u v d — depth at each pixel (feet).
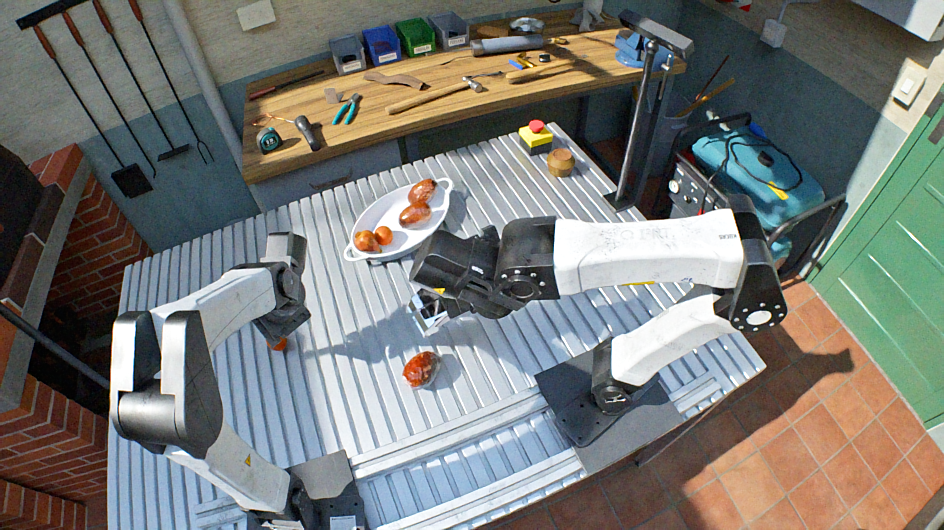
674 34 2.241
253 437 2.459
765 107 5.838
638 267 1.328
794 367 5.173
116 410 1.034
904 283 4.375
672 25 6.923
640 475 4.565
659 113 5.472
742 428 4.758
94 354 5.460
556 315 2.882
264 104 4.694
